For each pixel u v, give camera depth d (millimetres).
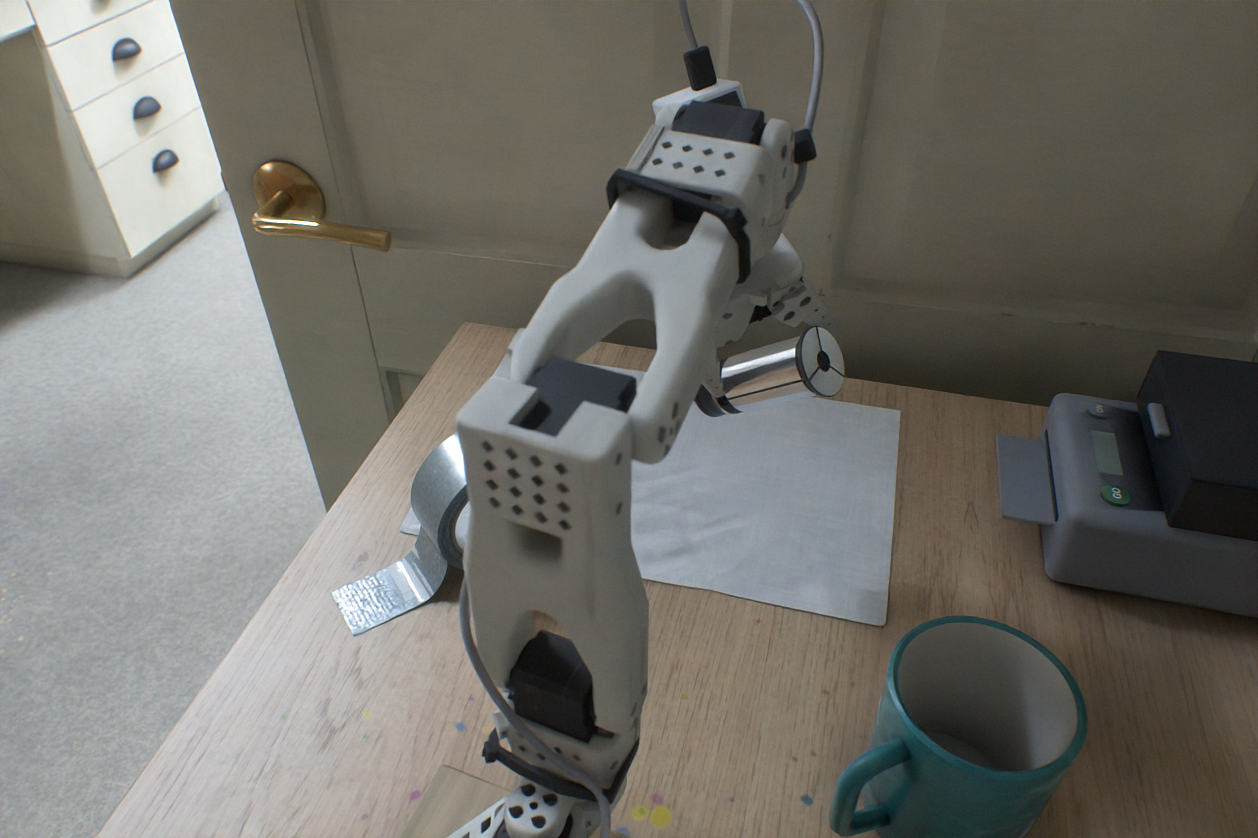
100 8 2266
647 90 695
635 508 620
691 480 641
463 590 344
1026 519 567
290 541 1805
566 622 313
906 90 659
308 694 512
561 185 761
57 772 1438
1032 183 677
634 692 335
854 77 655
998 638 431
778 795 466
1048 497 581
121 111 2377
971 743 479
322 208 818
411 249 831
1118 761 480
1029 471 600
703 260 323
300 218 827
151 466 1972
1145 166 653
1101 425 590
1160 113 630
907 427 685
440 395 716
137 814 460
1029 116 649
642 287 325
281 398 2149
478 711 503
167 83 2515
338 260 856
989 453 663
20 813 1389
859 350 795
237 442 2030
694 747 486
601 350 761
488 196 782
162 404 2133
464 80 722
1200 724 497
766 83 671
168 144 2553
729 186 332
